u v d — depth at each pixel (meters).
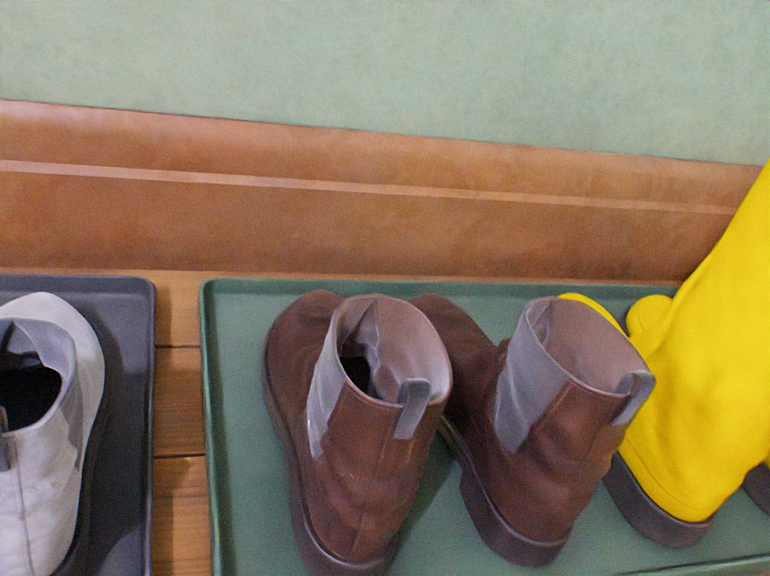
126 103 0.631
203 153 0.662
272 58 0.637
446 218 0.777
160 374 0.618
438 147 0.728
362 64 0.661
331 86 0.668
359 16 0.631
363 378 0.633
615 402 0.435
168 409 0.590
